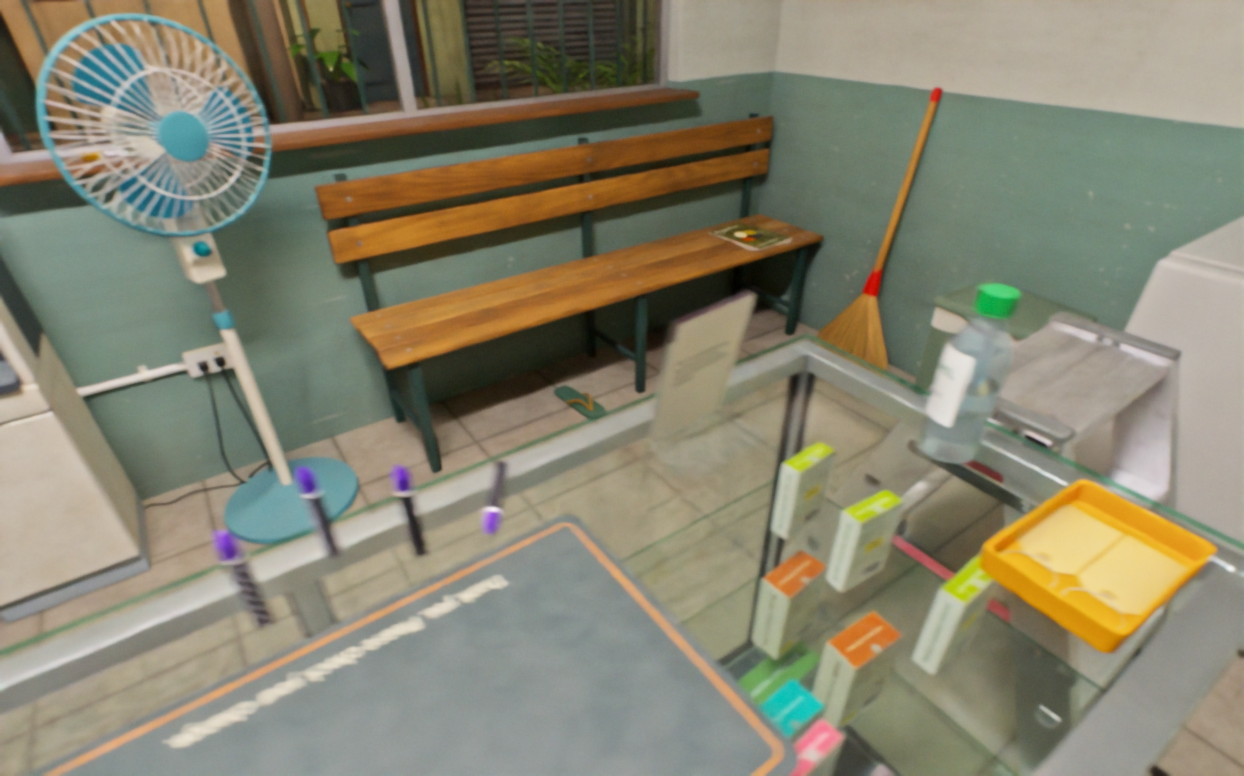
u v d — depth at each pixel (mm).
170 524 1876
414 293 2160
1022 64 1879
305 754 389
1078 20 1738
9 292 1448
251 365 1966
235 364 1674
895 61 2184
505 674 433
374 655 446
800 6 2412
